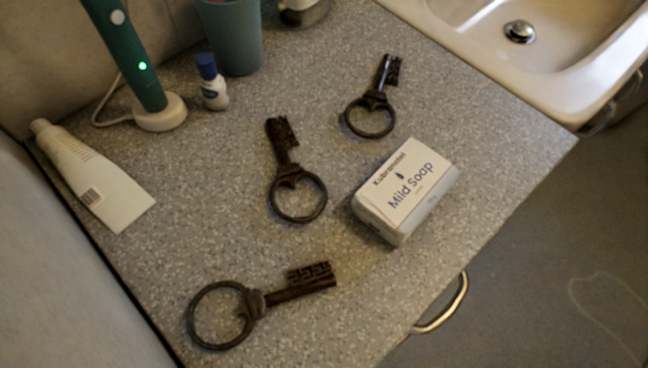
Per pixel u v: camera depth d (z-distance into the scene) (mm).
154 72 361
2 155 306
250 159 394
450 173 352
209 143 402
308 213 367
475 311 1148
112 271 349
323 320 321
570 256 1236
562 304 1163
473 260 1222
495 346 1103
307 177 378
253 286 333
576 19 700
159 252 345
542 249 1245
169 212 364
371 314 324
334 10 505
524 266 1217
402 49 474
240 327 317
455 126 419
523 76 457
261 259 344
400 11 507
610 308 1161
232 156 395
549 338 1117
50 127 371
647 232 1281
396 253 350
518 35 678
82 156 370
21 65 346
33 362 137
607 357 1096
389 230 334
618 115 1393
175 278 335
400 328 319
